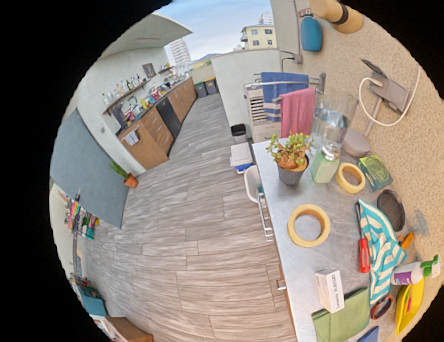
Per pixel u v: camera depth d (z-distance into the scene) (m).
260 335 0.601
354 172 0.347
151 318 0.596
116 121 0.914
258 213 1.173
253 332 0.624
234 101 1.223
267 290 0.830
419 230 0.163
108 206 1.052
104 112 0.574
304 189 0.349
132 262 0.969
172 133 1.874
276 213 0.325
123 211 1.395
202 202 1.297
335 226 0.286
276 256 0.966
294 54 0.530
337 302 0.145
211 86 3.047
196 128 2.136
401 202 0.249
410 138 0.169
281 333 0.594
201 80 2.983
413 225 0.199
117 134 0.991
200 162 1.608
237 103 1.253
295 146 0.243
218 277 0.915
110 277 0.773
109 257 0.966
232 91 1.109
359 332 0.095
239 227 1.126
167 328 0.567
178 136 2.118
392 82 0.110
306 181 0.361
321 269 0.240
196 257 1.015
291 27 0.345
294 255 0.268
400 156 0.243
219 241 1.078
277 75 0.566
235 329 0.646
